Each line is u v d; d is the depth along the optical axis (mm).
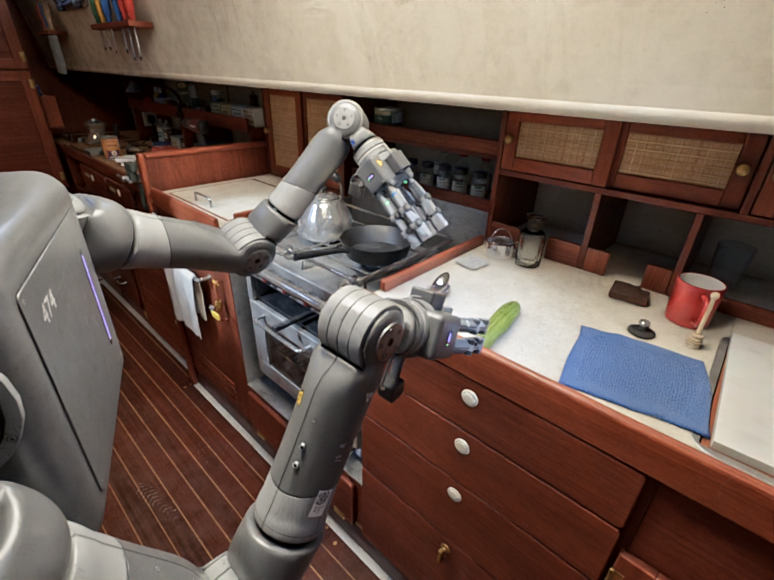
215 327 1522
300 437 376
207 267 720
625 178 908
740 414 577
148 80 2555
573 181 973
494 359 654
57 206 394
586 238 993
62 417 306
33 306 290
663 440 515
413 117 1555
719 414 576
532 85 673
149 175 1482
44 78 2588
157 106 2257
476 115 1381
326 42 928
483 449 738
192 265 693
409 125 1579
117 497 1405
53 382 300
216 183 1656
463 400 729
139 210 1784
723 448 529
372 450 1005
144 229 604
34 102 2229
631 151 889
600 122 895
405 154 1637
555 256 1060
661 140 847
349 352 367
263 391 1459
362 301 376
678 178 848
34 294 296
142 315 2384
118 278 2404
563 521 666
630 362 690
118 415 1730
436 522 917
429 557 986
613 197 1026
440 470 847
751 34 479
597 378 650
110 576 264
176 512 1365
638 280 983
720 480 482
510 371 639
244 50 1146
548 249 1067
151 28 1444
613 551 639
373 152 739
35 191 377
